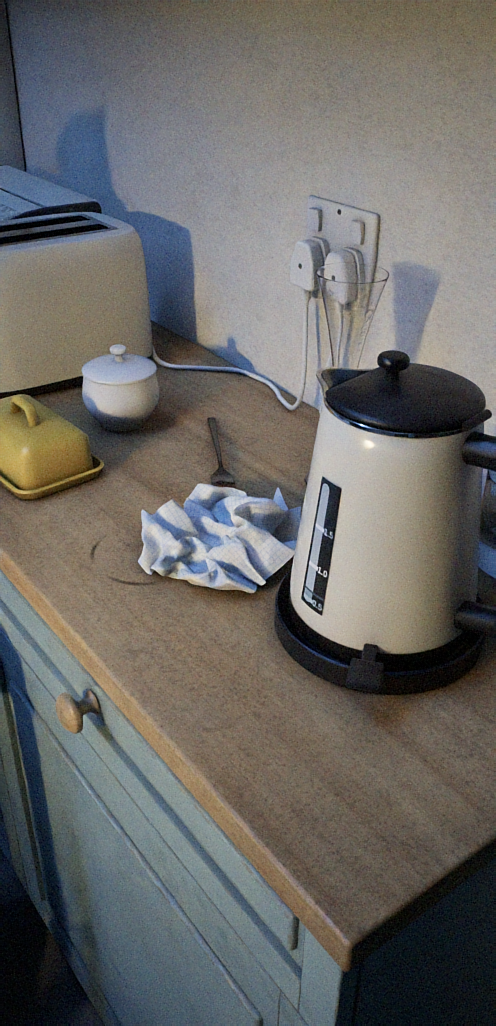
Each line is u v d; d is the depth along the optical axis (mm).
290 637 702
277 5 969
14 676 1031
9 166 1526
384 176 921
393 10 845
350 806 584
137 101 1255
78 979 1300
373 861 548
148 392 1033
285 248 1090
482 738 640
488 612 656
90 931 1138
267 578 805
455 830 569
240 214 1142
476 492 640
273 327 1161
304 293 1036
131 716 677
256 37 1013
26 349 1097
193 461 998
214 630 739
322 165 991
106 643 722
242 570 787
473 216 845
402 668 680
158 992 956
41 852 1236
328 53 931
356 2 879
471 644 699
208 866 704
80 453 936
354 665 644
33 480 911
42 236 1119
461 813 581
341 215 978
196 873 729
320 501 648
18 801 1245
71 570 809
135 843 871
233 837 586
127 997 1085
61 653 852
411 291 941
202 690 676
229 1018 784
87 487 942
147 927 910
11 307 1063
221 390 1172
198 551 827
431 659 679
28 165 1614
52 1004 1363
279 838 561
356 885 533
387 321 985
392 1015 656
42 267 1065
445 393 620
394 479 604
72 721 783
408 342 968
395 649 666
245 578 798
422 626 659
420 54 836
